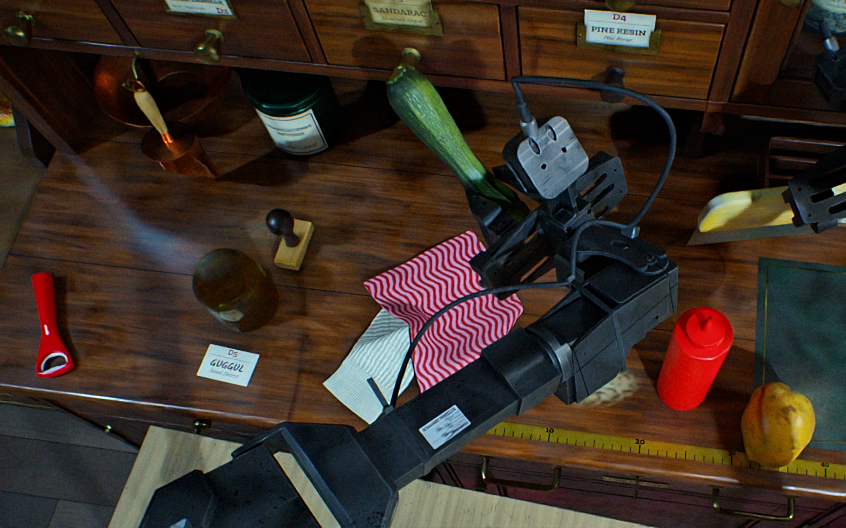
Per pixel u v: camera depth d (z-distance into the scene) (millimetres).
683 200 976
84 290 947
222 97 1015
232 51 796
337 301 933
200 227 977
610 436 861
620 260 566
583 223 561
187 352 912
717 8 661
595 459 852
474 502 849
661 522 1262
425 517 844
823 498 844
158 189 1001
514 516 842
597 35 705
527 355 519
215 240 970
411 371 883
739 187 982
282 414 880
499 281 623
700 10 667
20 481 1779
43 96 952
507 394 509
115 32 794
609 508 1214
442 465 1061
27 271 959
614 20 686
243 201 991
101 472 1783
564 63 747
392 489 463
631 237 578
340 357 905
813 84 684
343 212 981
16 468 1791
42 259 965
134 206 992
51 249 970
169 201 993
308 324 922
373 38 751
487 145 1015
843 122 769
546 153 548
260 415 880
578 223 597
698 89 754
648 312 559
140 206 991
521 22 706
